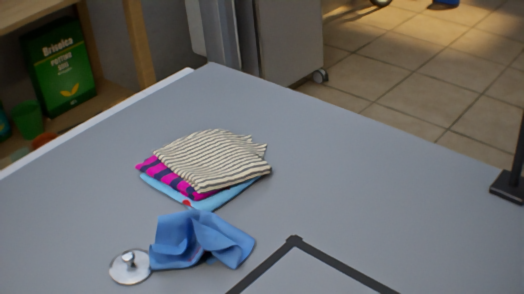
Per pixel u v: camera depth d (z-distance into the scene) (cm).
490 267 65.5
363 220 75.6
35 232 78.7
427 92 254.7
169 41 260.8
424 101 248.0
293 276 68.2
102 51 233.2
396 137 91.7
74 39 198.0
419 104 246.1
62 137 102.1
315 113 100.3
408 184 81.1
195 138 91.5
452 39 304.5
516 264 65.2
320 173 85.4
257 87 110.6
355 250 70.9
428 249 69.6
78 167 92.5
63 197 85.6
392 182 81.9
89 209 82.5
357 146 90.5
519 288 61.8
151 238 76.1
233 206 80.6
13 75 202.9
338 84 267.7
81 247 75.4
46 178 90.5
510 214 73.1
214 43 230.5
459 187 79.3
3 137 192.8
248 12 222.6
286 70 246.3
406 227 73.5
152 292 67.5
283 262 70.4
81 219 80.6
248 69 241.8
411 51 293.7
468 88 255.3
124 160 93.0
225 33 193.4
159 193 84.6
